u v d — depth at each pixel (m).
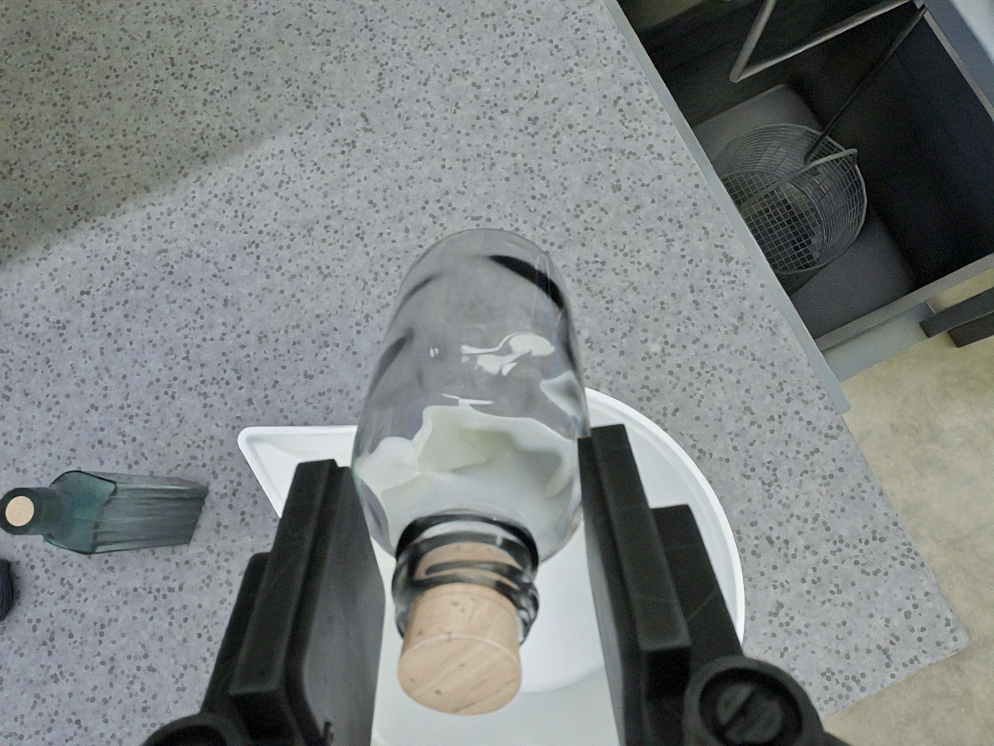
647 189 0.497
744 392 0.470
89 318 0.502
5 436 0.490
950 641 0.438
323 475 0.107
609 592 0.085
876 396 1.331
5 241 0.515
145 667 0.460
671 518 0.103
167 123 0.525
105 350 0.497
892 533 0.451
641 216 0.494
